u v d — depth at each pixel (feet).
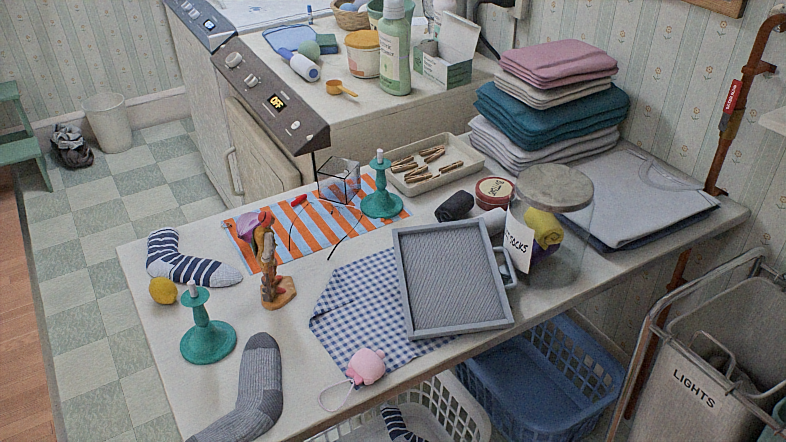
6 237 9.264
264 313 3.945
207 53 7.298
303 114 5.560
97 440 6.516
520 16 6.097
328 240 4.502
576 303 4.058
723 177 4.824
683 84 4.867
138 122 11.707
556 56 4.956
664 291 5.755
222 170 8.921
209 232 4.613
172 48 11.371
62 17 10.211
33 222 9.545
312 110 5.551
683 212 4.444
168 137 11.535
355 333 3.794
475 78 6.005
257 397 3.363
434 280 3.984
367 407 3.458
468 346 3.697
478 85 5.979
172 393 3.472
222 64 6.760
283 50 6.348
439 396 6.273
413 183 5.051
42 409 6.836
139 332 7.706
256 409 3.292
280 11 7.600
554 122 4.878
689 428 4.247
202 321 3.587
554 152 5.106
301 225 4.649
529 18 6.153
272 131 5.677
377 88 5.876
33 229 9.406
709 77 4.653
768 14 4.115
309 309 3.965
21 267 8.720
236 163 8.046
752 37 4.272
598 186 4.740
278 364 3.569
